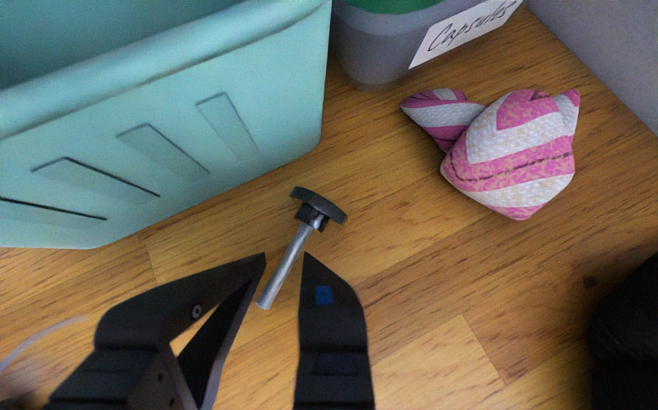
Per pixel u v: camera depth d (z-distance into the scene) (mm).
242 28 71
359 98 183
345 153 171
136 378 60
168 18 167
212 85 85
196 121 96
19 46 147
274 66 90
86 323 143
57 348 139
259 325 141
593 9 174
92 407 55
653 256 135
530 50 193
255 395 131
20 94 63
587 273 146
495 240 152
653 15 152
